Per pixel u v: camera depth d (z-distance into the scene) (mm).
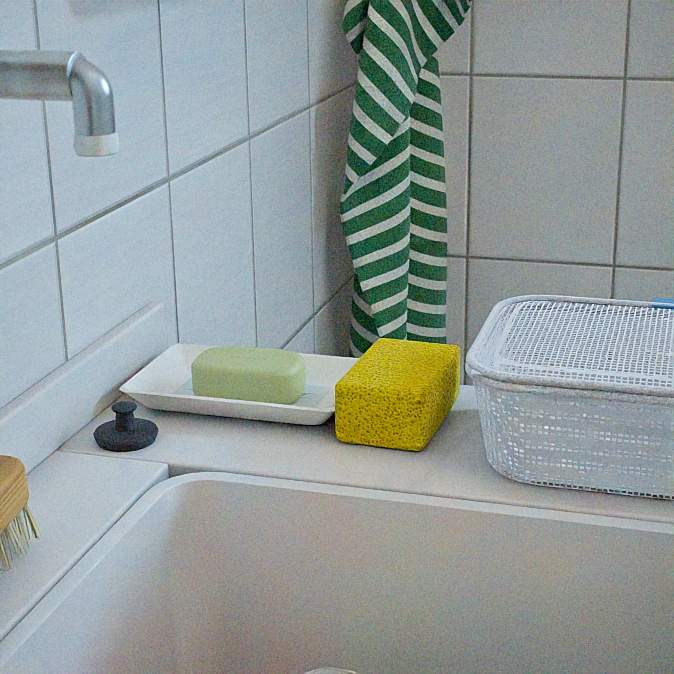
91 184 943
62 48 885
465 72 1678
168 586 853
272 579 862
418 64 1494
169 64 1061
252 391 941
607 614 799
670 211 1661
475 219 1739
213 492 852
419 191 1545
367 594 845
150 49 1023
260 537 854
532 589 808
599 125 1651
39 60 573
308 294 1494
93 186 946
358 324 1605
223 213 1208
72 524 786
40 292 882
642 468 846
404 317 1552
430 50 1498
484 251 1750
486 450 881
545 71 1649
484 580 816
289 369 942
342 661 867
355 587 845
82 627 732
